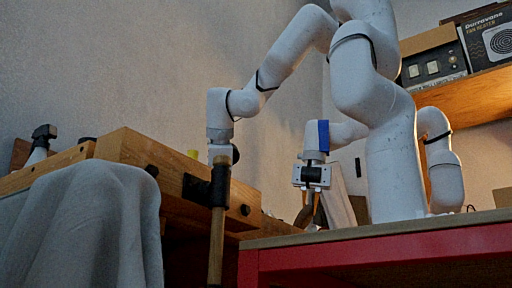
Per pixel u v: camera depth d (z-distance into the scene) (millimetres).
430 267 764
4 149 1020
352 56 731
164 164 661
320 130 1257
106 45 1374
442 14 2525
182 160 697
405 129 718
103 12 1400
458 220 501
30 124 1093
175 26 1706
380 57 772
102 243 372
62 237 346
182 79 1657
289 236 613
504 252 466
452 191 1220
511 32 1773
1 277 388
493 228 480
